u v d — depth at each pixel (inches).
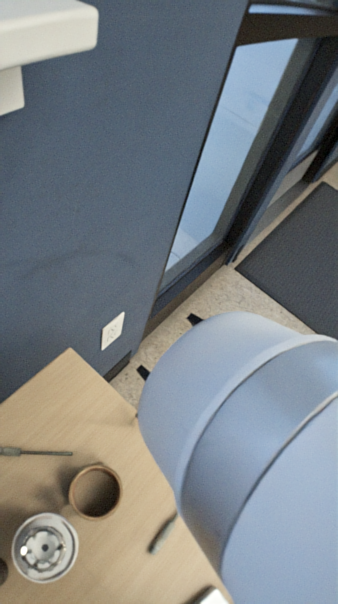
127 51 11.01
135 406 44.06
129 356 45.19
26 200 12.32
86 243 17.82
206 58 14.75
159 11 10.66
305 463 2.33
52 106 10.32
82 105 11.27
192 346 4.82
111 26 9.73
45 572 9.15
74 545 9.85
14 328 17.67
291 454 2.44
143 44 11.32
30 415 13.90
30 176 11.68
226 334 4.70
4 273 14.09
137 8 9.90
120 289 26.29
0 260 13.36
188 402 4.18
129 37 10.61
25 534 9.59
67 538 9.80
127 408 14.95
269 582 2.15
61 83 9.94
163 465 4.31
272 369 3.16
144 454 14.08
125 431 14.41
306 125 38.15
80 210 15.46
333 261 68.03
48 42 5.87
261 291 59.64
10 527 11.56
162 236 25.88
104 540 12.05
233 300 57.17
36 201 12.79
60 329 22.41
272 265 63.31
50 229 14.64
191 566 12.15
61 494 12.58
